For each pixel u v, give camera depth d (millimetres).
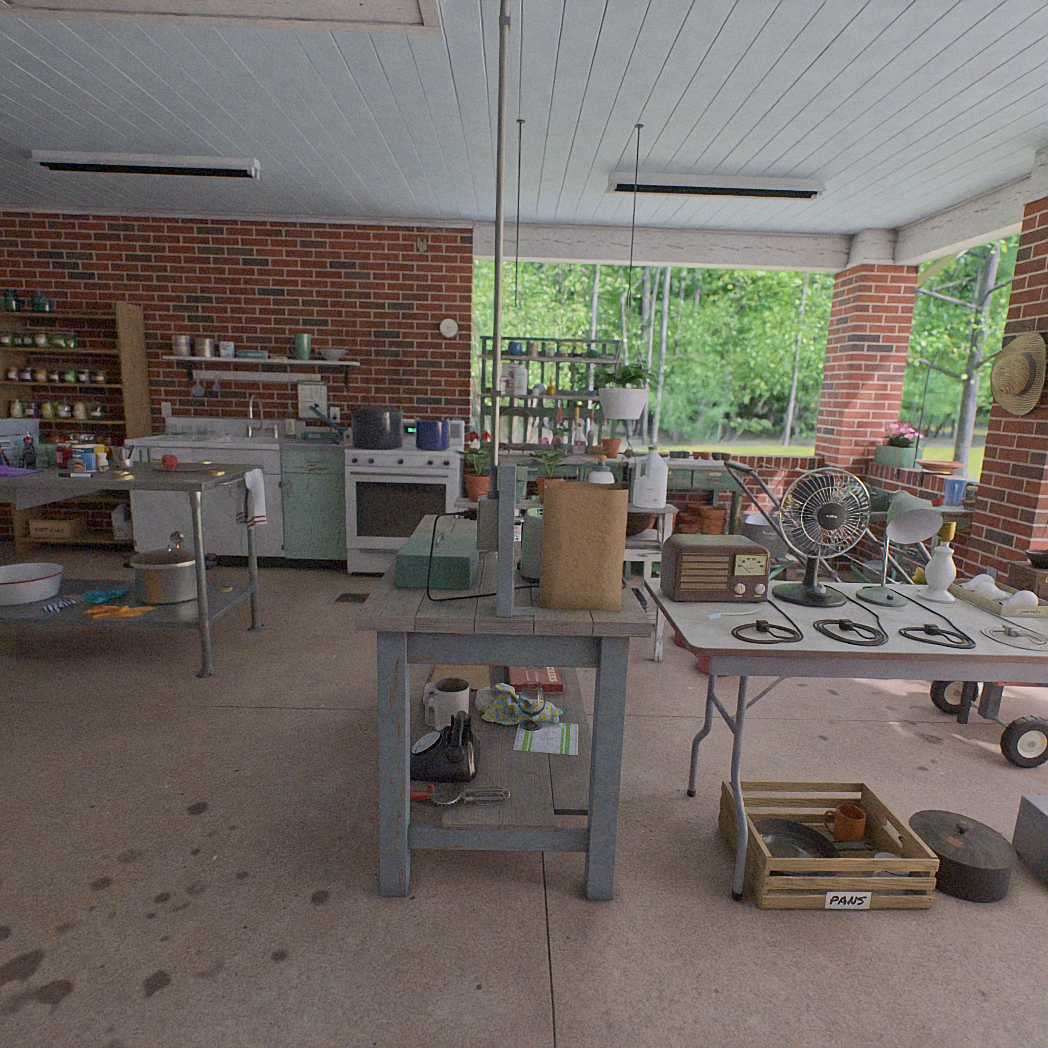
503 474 1517
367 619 1570
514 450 5251
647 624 1582
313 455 4676
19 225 4913
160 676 3052
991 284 12863
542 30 2309
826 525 1902
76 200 4731
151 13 2257
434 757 1940
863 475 5148
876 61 2449
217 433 5194
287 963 1562
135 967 1539
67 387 5145
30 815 2059
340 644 3495
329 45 2457
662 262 5044
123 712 2712
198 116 3155
